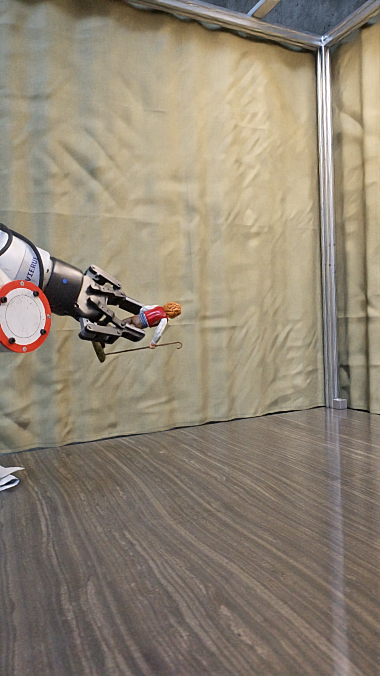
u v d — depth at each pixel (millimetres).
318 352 1481
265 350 1388
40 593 513
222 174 1308
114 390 1195
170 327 1251
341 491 770
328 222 1418
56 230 1111
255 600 485
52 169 1104
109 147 1167
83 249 1152
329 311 1429
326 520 665
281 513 694
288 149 1414
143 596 500
